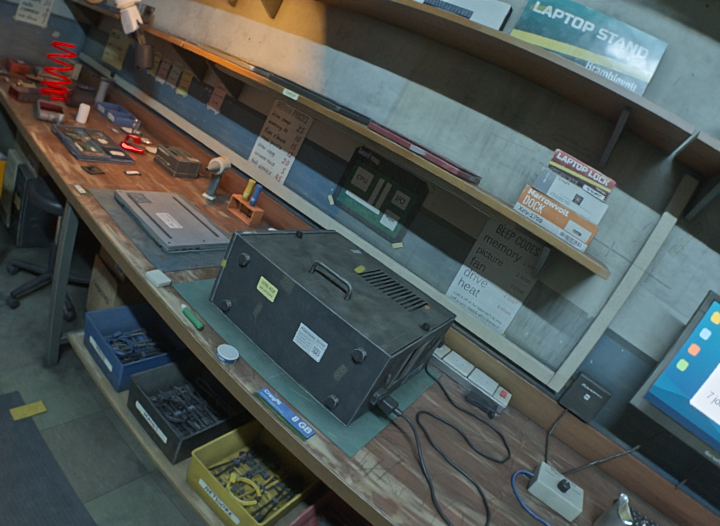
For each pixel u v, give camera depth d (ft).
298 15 4.785
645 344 3.335
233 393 2.528
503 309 3.943
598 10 3.225
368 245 4.505
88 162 4.170
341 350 2.554
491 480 2.737
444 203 4.147
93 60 7.207
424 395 3.376
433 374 3.748
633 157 3.260
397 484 2.341
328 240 3.712
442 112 4.064
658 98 3.089
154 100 6.175
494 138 3.847
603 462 3.488
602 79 2.576
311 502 4.172
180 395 4.565
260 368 2.716
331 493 4.006
